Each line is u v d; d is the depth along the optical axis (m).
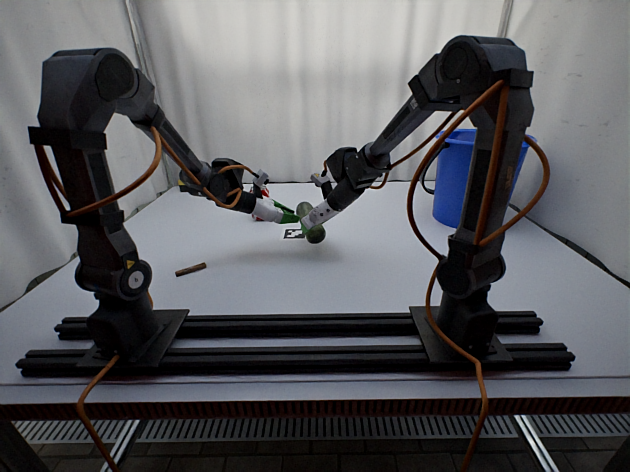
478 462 1.085
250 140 1.311
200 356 0.484
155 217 1.058
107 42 0.973
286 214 0.748
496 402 0.456
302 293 0.670
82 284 0.450
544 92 0.945
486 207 0.369
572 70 0.826
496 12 1.110
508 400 0.458
